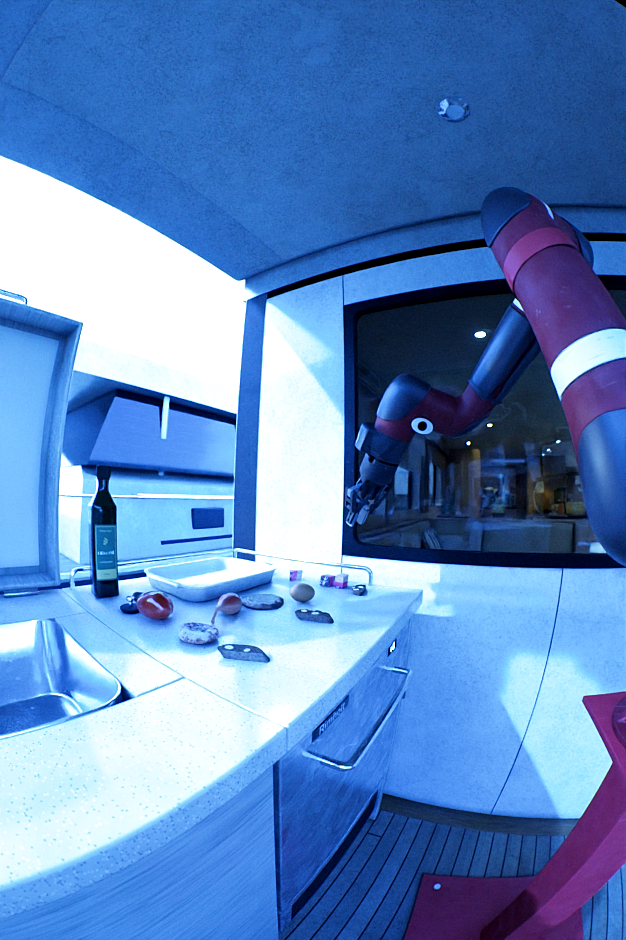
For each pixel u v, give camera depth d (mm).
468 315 1239
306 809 344
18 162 460
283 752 271
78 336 614
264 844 256
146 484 3184
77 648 390
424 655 876
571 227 295
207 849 185
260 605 651
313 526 1109
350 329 1068
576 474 6559
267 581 852
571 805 492
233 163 690
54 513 599
